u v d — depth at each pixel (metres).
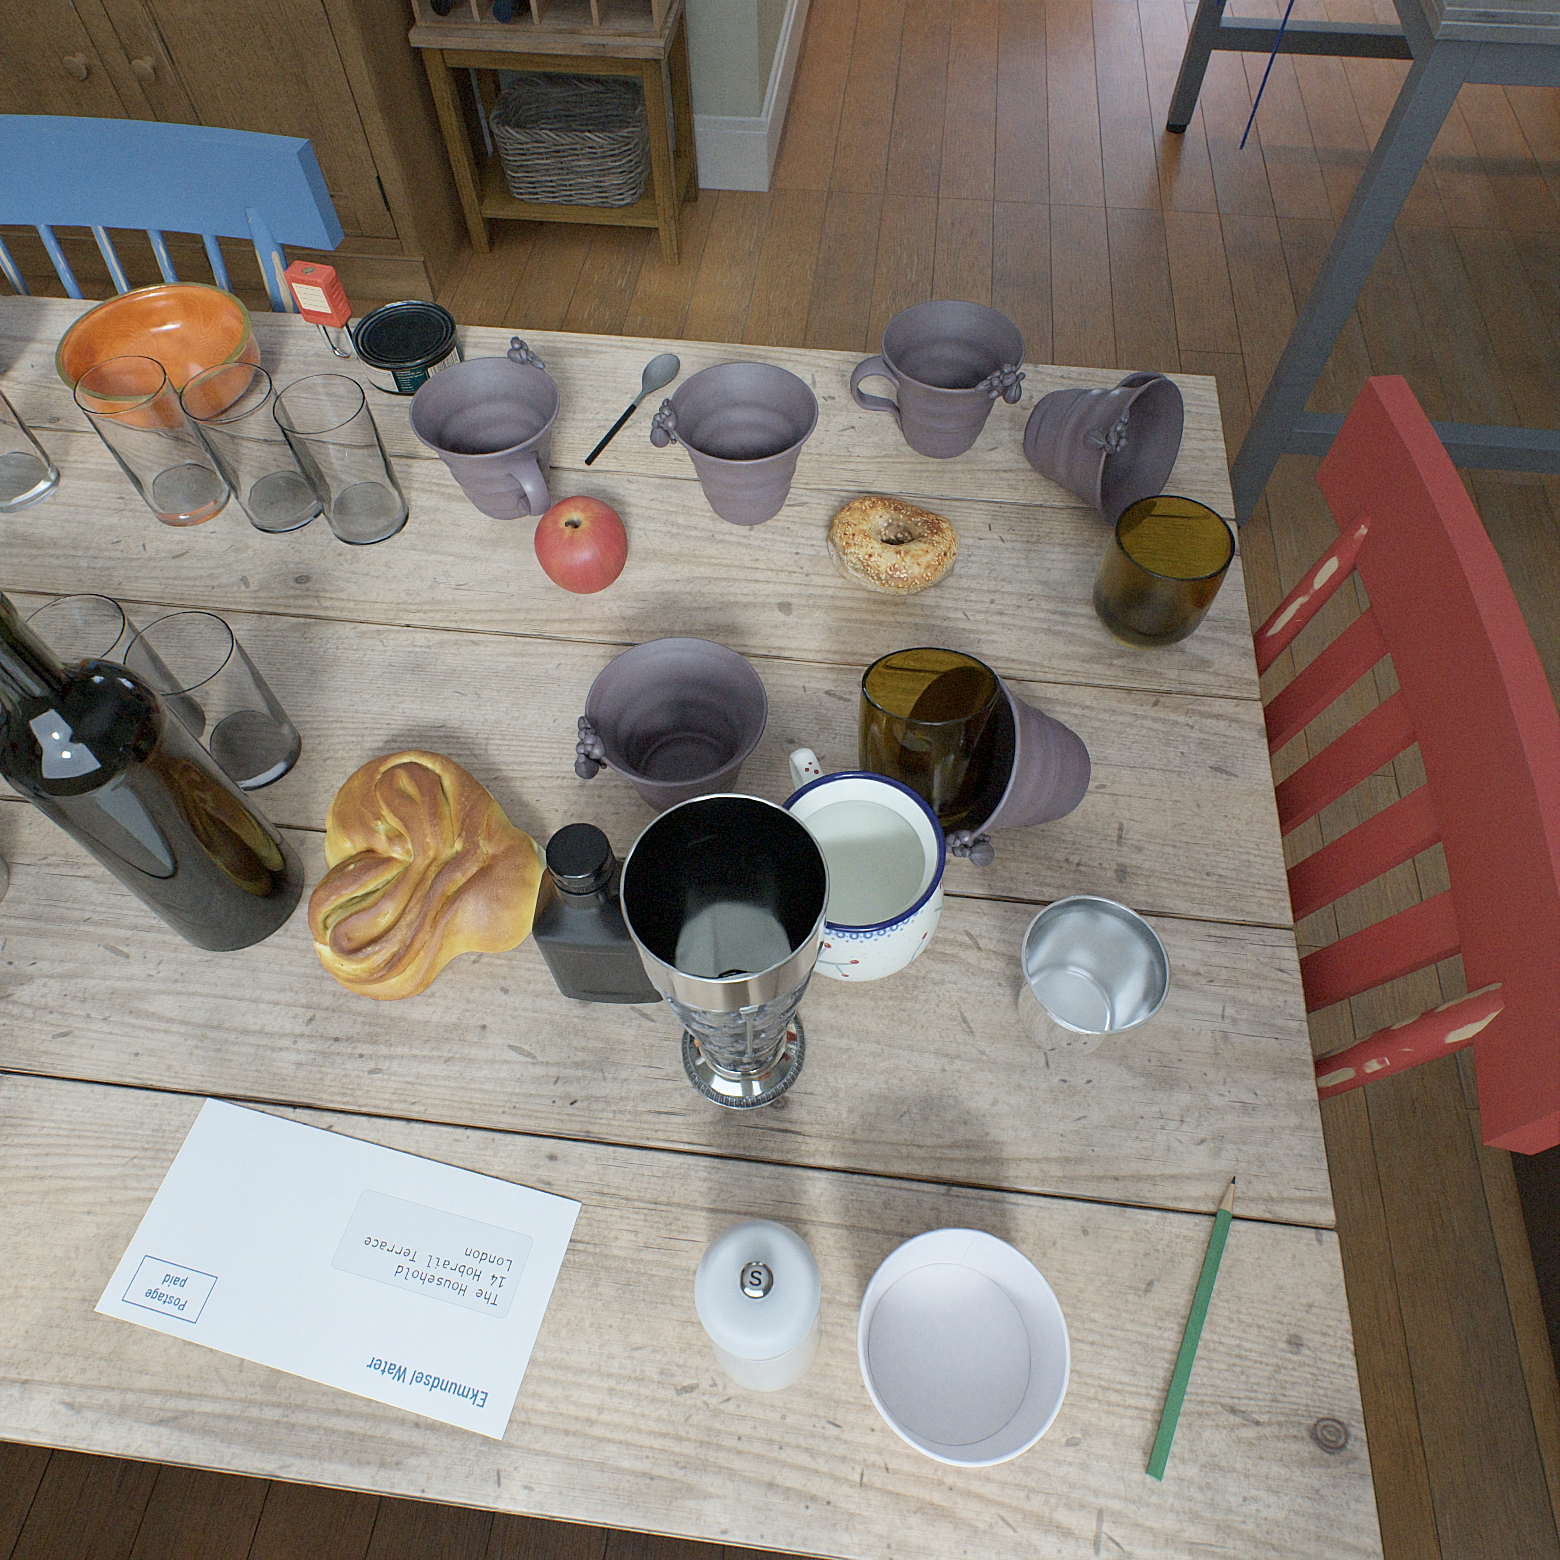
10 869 0.682
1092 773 0.713
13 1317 0.548
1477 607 0.596
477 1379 0.531
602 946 0.558
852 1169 0.584
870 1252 0.561
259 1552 1.110
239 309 0.893
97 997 0.637
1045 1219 0.569
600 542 0.749
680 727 0.709
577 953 0.570
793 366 0.932
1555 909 0.505
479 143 2.340
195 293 0.909
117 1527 1.122
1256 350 2.099
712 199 2.384
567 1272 0.557
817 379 0.923
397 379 0.899
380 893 0.624
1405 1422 1.162
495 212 2.208
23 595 0.802
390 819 0.644
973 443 0.871
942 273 2.236
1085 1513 0.501
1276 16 2.800
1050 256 2.270
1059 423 0.800
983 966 0.643
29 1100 0.606
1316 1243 0.561
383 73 1.894
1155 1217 0.569
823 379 0.923
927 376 0.873
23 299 0.990
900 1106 0.600
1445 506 0.636
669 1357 0.536
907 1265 0.537
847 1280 0.554
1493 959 0.549
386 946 0.613
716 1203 0.574
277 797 0.708
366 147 1.953
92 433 0.898
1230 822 0.693
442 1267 0.558
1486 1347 1.199
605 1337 0.541
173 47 1.854
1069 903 0.581
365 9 1.813
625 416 0.891
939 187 2.401
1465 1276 1.236
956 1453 0.481
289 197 0.920
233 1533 1.119
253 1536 1.117
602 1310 0.548
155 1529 1.121
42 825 0.699
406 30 1.963
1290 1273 0.554
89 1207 0.576
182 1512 1.128
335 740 0.732
